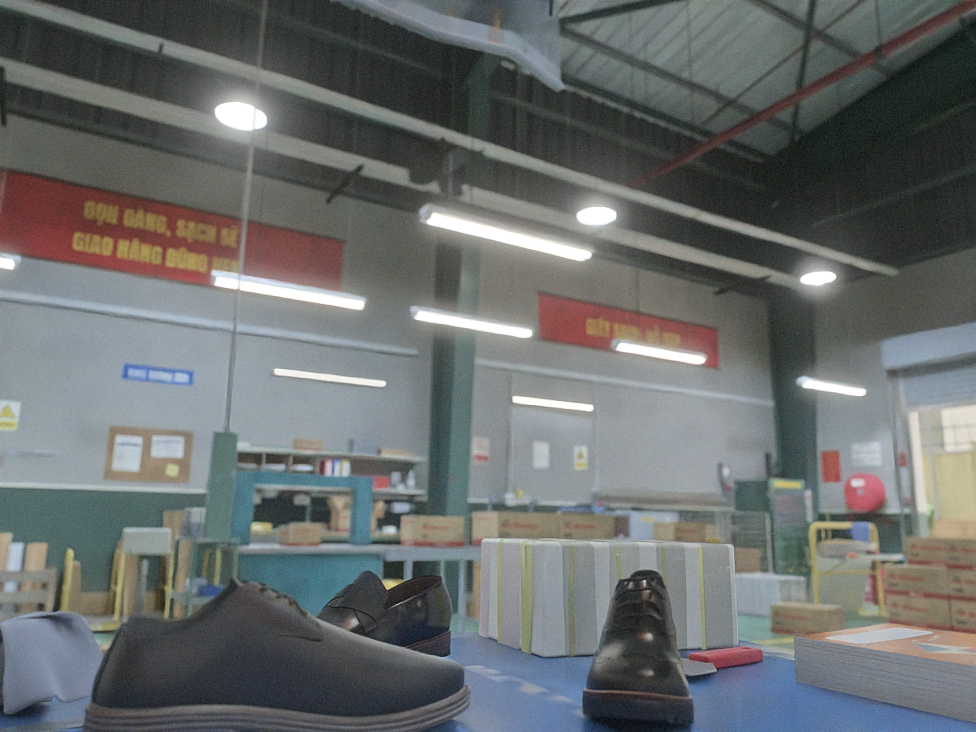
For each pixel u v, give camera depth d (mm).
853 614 8262
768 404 11370
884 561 9960
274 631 580
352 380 7944
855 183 11165
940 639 812
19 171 6693
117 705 526
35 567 5826
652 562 1027
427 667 627
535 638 964
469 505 8482
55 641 679
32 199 6716
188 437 7053
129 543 3982
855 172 11187
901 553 9783
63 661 672
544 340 9404
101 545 6545
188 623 607
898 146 10623
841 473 10641
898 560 9804
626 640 670
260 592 593
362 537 4938
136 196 7172
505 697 729
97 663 678
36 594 5732
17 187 6670
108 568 6543
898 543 9832
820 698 750
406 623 887
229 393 4400
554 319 9554
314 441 7390
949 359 9397
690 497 10114
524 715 663
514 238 4741
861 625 7341
